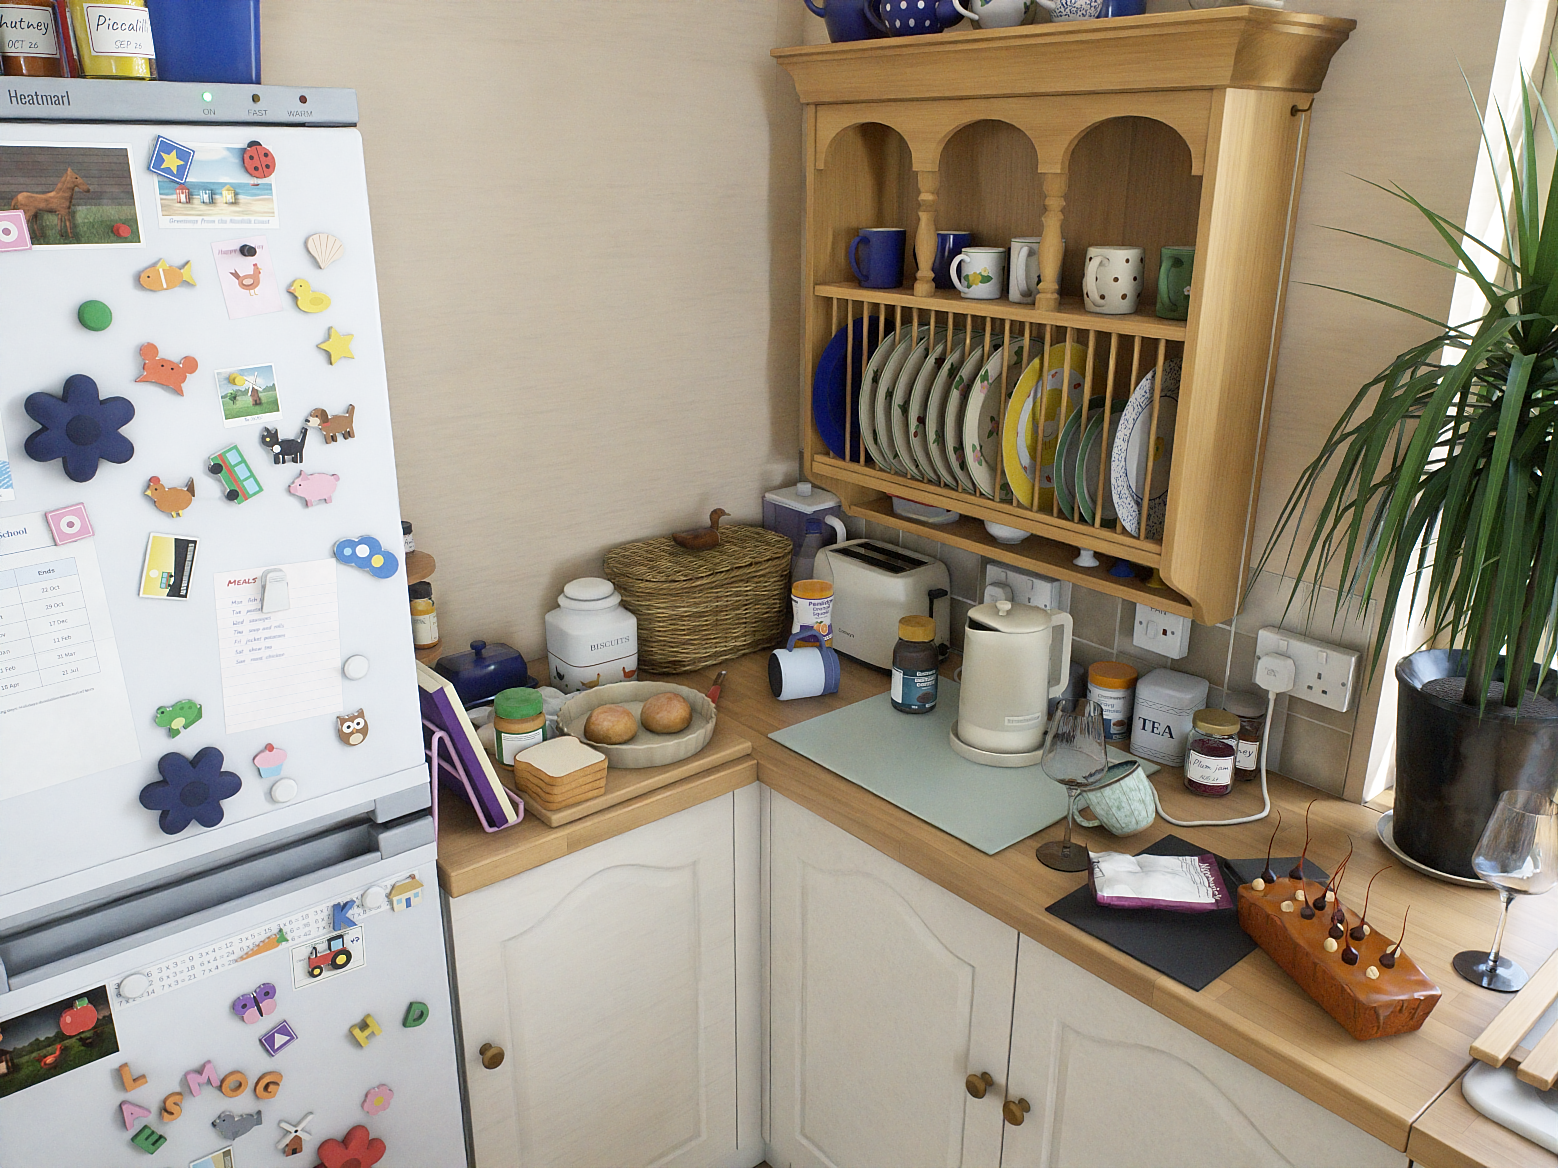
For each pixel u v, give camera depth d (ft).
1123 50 5.325
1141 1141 5.106
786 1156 7.291
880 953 6.181
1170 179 6.099
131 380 4.151
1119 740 6.732
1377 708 5.929
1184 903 5.084
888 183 7.407
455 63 6.534
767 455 8.613
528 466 7.438
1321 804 6.089
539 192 7.025
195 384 4.281
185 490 4.331
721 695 7.293
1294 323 5.837
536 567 7.657
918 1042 6.100
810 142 6.998
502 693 6.260
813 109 6.924
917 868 5.723
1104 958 4.959
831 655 7.193
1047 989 5.335
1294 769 6.308
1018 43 5.665
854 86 6.596
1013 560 6.956
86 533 4.171
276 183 4.279
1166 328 5.546
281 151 4.263
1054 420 6.448
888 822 5.914
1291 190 5.508
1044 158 5.846
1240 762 6.273
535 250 7.102
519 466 7.399
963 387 6.445
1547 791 5.257
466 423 7.108
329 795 5.006
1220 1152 4.802
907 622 6.907
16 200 3.815
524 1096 6.190
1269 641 6.152
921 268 6.615
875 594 7.458
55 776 4.321
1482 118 5.053
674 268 7.731
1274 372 5.909
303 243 4.387
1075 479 6.261
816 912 6.527
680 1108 6.944
